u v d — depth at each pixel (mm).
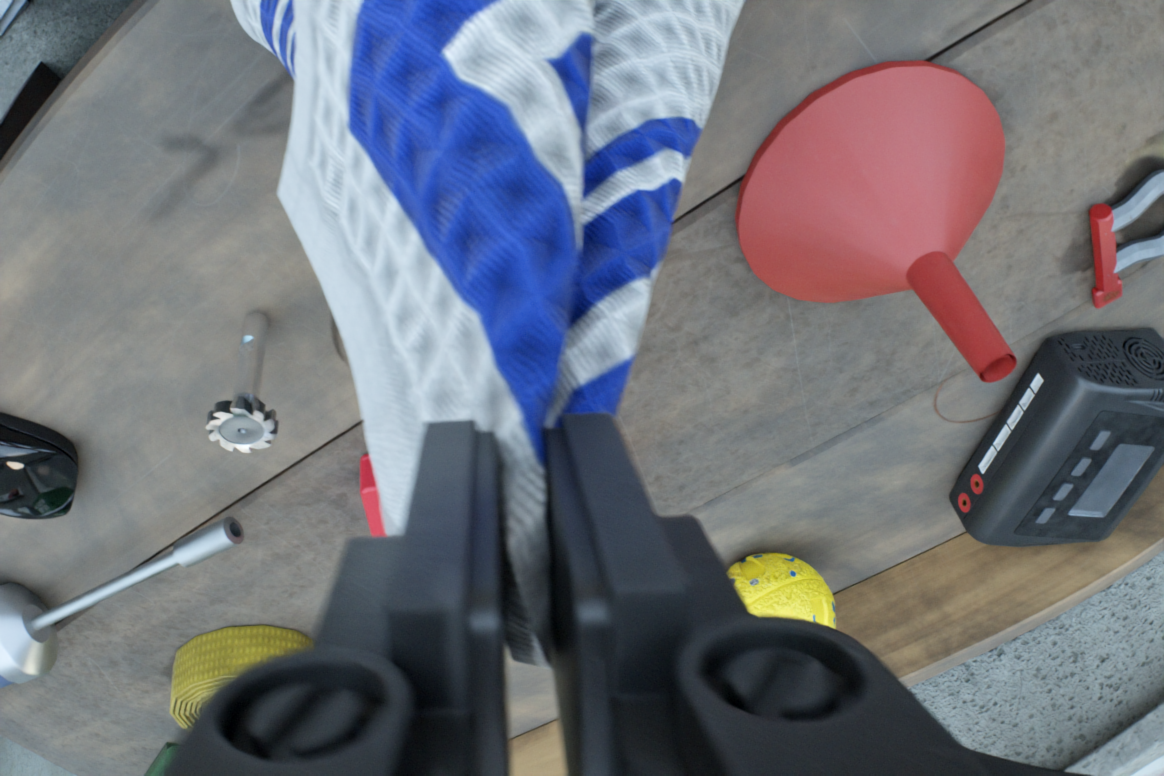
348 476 446
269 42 247
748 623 54
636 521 63
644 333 407
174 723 620
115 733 625
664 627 55
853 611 621
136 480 420
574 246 97
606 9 158
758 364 438
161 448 407
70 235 316
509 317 90
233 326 362
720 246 377
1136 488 479
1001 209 390
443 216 98
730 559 575
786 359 439
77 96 276
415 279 105
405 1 105
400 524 103
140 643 530
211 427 314
